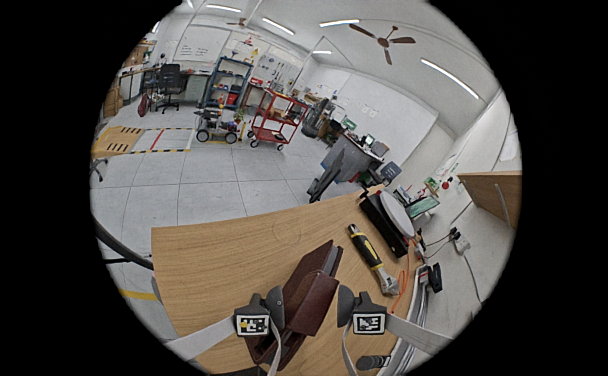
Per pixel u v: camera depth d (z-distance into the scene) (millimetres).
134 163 379
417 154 2496
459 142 1120
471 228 188
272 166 1607
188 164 885
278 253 168
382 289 177
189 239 105
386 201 370
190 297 54
